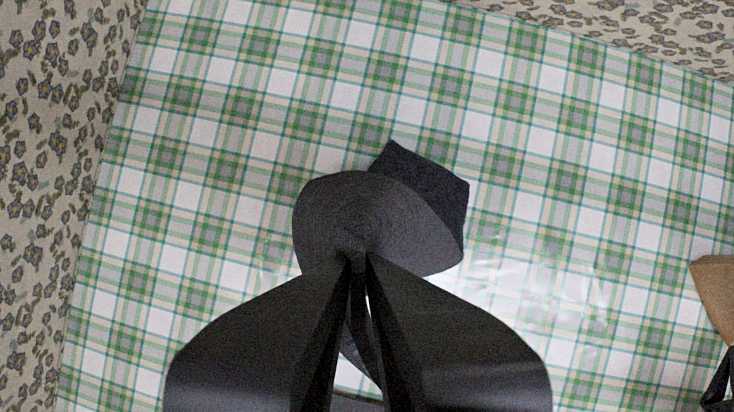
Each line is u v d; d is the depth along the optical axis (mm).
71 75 512
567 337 574
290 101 608
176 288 603
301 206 390
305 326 87
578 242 580
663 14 478
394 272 121
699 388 560
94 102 570
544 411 68
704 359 562
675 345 565
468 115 595
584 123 587
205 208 606
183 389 69
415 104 600
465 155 593
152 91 619
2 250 460
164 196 610
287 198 602
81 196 588
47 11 444
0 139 426
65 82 505
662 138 581
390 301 100
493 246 585
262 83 611
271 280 597
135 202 612
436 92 599
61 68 492
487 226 587
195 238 605
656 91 584
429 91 600
